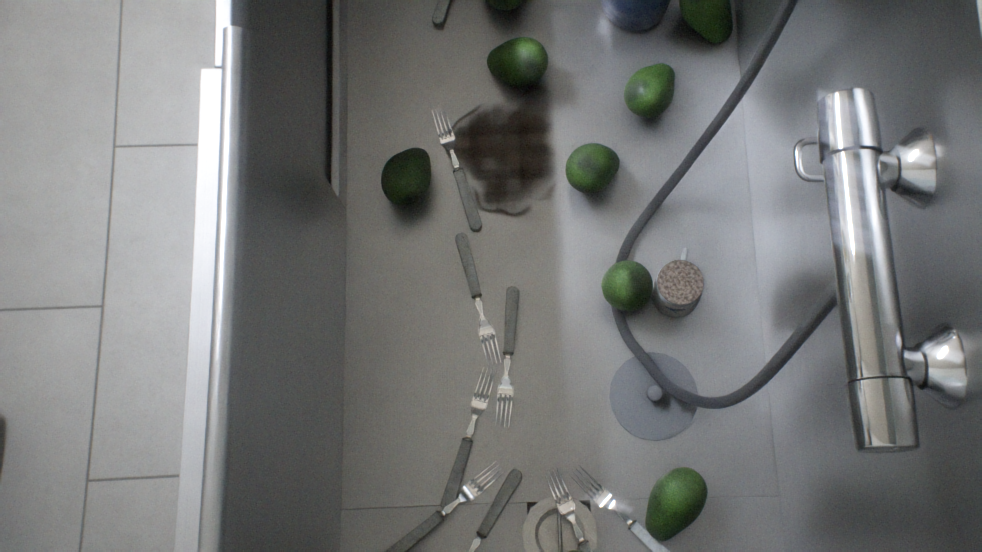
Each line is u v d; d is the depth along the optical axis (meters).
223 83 0.985
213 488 0.887
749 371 1.414
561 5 1.562
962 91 0.747
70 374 1.903
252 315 0.993
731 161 1.491
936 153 0.795
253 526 0.979
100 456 1.864
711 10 1.479
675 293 1.378
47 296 1.942
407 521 1.376
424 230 1.479
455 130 1.517
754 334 1.426
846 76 1.012
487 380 1.421
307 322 1.218
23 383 1.902
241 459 0.945
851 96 0.820
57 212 1.983
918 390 0.850
